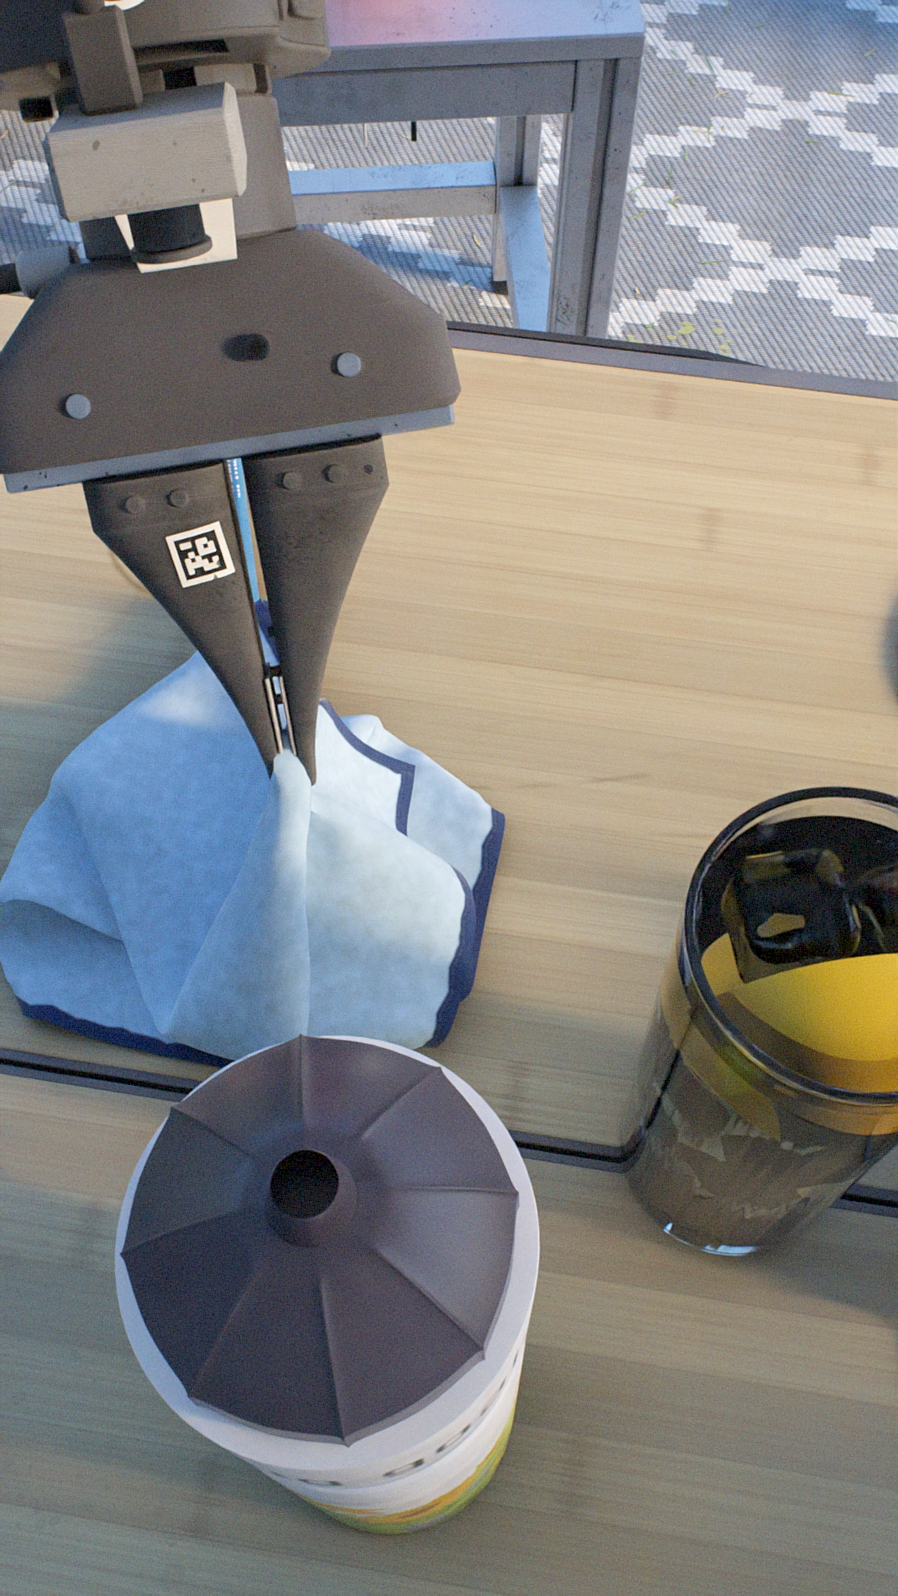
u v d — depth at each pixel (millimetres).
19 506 525
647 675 490
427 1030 415
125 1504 370
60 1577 362
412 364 352
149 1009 425
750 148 1652
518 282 1355
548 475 532
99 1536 366
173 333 345
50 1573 363
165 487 360
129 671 491
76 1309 393
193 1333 195
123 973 437
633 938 444
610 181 958
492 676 490
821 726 481
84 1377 384
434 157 1647
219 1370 194
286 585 373
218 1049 408
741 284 1551
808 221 1597
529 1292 210
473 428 543
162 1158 208
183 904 437
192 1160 204
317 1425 193
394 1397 194
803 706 484
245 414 353
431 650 495
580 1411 380
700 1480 373
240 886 396
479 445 539
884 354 1503
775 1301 394
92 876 445
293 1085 207
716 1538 366
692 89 1704
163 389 349
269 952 393
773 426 543
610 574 510
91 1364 386
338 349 349
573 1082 423
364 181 1422
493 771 472
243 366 349
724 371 556
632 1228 403
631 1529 367
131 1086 422
